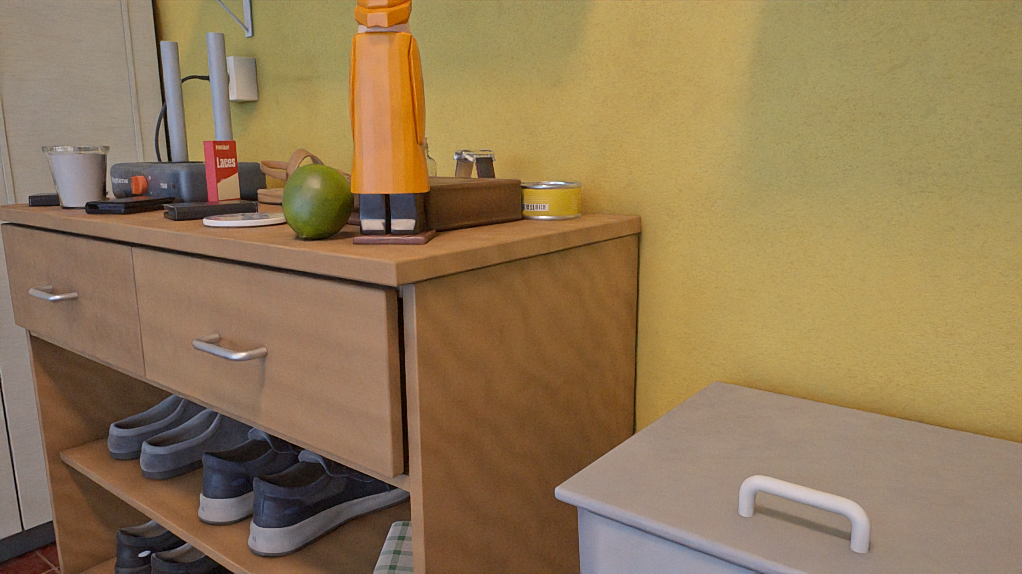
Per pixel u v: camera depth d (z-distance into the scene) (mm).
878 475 606
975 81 677
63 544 1300
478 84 1049
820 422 721
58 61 1414
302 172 692
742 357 864
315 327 669
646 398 956
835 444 668
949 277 716
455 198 769
